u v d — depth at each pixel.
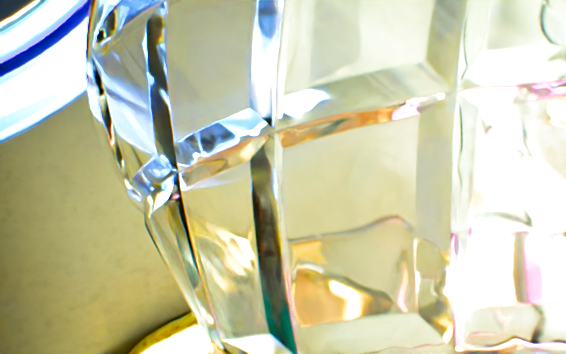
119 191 0.312
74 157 0.302
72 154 0.301
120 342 0.339
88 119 0.297
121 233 0.319
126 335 0.339
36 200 0.304
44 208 0.307
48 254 0.315
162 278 0.332
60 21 0.268
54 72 0.267
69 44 0.268
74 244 0.316
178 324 0.336
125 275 0.327
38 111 0.257
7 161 0.296
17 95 0.266
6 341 0.325
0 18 0.273
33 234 0.310
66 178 0.304
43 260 0.315
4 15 0.273
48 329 0.328
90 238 0.317
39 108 0.258
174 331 0.333
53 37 0.272
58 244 0.314
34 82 0.267
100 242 0.318
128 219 0.318
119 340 0.339
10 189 0.300
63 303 0.325
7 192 0.300
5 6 0.272
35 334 0.327
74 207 0.310
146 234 0.322
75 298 0.325
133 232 0.320
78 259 0.319
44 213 0.307
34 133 0.294
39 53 0.272
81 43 0.267
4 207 0.302
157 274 0.331
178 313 0.341
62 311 0.326
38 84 0.267
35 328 0.326
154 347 0.331
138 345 0.337
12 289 0.316
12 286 0.316
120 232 0.319
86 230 0.315
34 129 0.293
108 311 0.332
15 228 0.307
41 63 0.269
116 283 0.328
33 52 0.272
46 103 0.259
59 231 0.312
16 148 0.295
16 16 0.273
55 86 0.265
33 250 0.312
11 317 0.321
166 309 0.339
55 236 0.312
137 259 0.326
